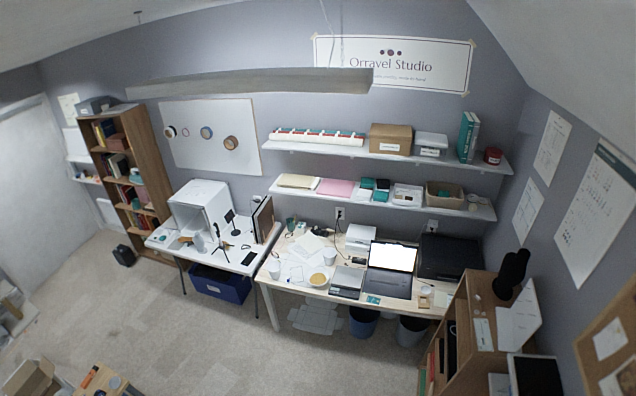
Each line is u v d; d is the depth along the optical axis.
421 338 2.168
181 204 2.098
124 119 1.978
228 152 2.158
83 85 2.268
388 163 1.841
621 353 0.474
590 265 0.695
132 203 2.581
